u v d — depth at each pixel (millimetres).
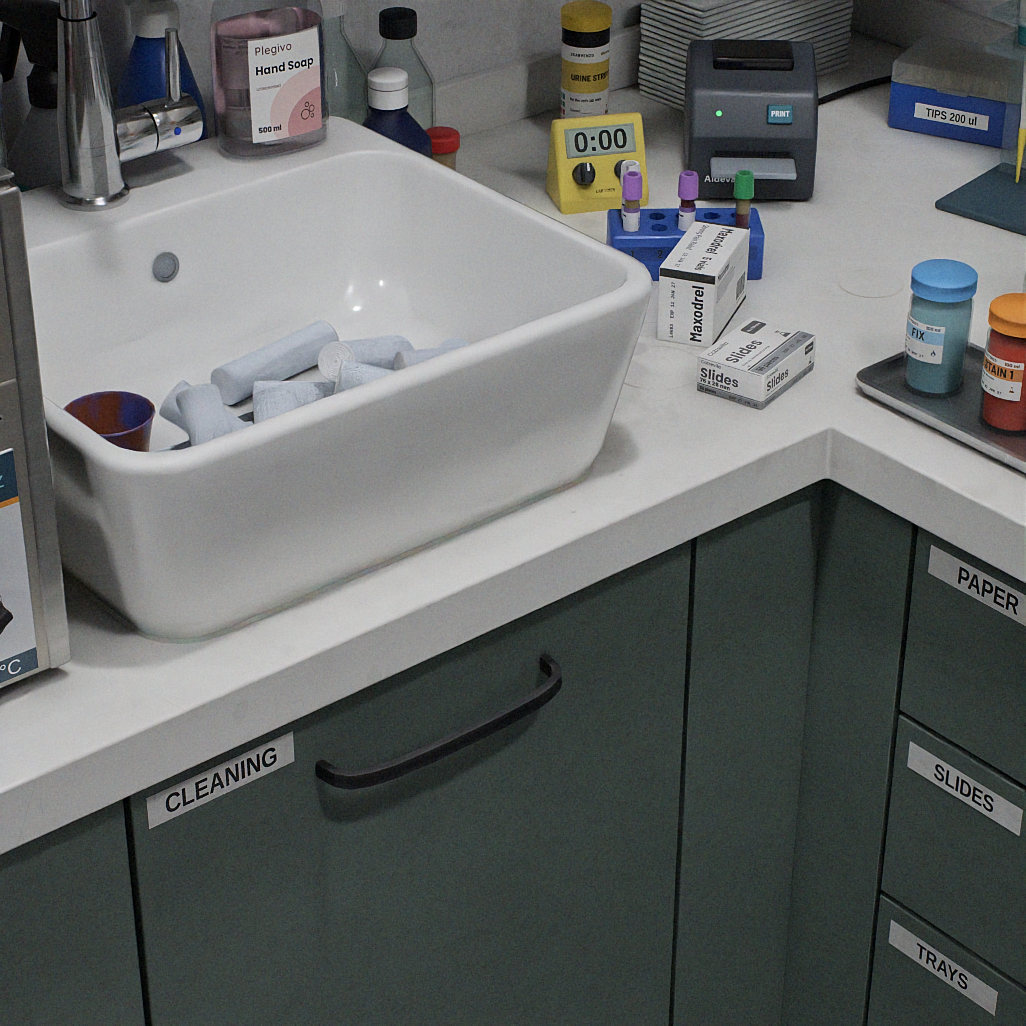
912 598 1788
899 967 1945
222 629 1527
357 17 2114
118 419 1676
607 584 1703
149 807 1500
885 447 1736
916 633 1797
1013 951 1831
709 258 1862
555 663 1680
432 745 1597
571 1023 1892
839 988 2017
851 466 1762
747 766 1907
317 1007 1684
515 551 1614
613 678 1751
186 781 1512
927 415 1750
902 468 1721
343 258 1831
